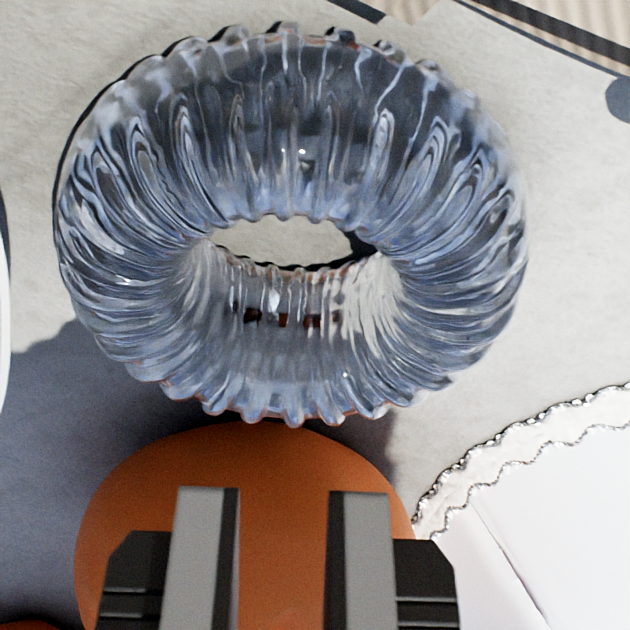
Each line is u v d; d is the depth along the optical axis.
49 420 0.318
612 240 0.269
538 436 0.309
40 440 0.324
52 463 0.331
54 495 0.341
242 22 0.234
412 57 0.238
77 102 0.249
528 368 0.298
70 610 0.382
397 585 0.163
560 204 0.262
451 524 0.331
